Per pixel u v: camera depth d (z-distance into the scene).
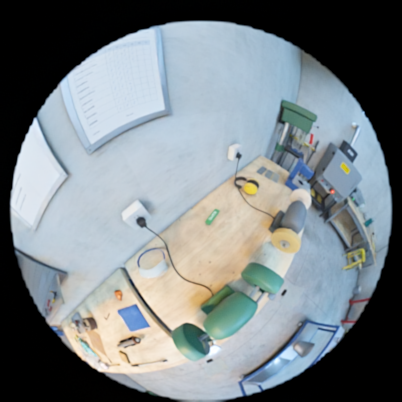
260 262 0.473
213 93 0.234
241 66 0.143
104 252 0.335
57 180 0.085
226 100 0.286
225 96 0.267
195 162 0.444
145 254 0.521
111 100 0.088
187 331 0.207
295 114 0.511
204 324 0.223
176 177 0.425
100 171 0.190
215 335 0.177
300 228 0.358
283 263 0.449
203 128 0.340
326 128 0.632
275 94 0.394
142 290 0.412
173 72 0.114
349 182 0.514
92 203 0.213
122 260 0.463
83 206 0.189
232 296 0.282
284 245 0.361
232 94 0.272
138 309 0.340
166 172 0.371
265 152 1.104
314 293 0.721
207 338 0.216
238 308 0.225
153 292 0.411
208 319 0.233
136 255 0.515
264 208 0.645
